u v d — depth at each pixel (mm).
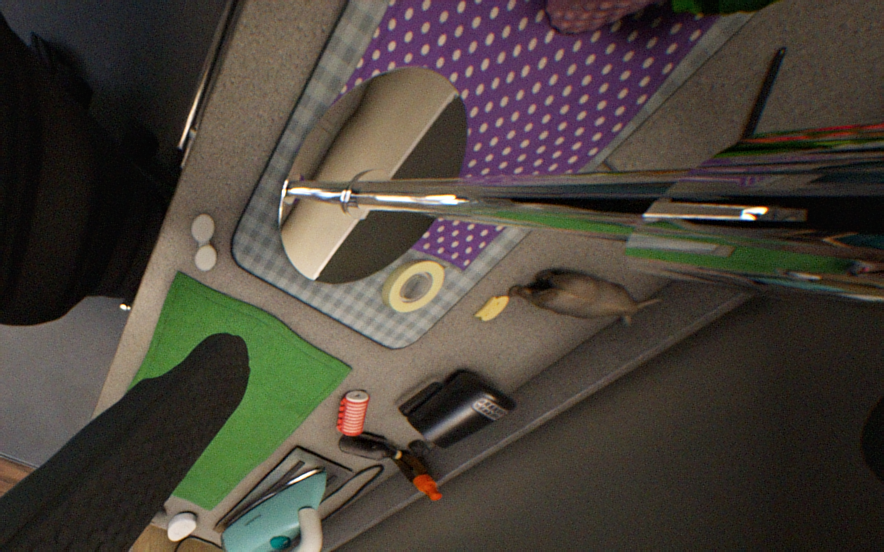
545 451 414
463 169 299
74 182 352
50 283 425
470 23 245
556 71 257
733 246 87
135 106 902
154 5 785
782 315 296
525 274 359
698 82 262
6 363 1490
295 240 339
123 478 61
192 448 82
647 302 327
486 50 253
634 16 237
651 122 278
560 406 399
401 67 253
